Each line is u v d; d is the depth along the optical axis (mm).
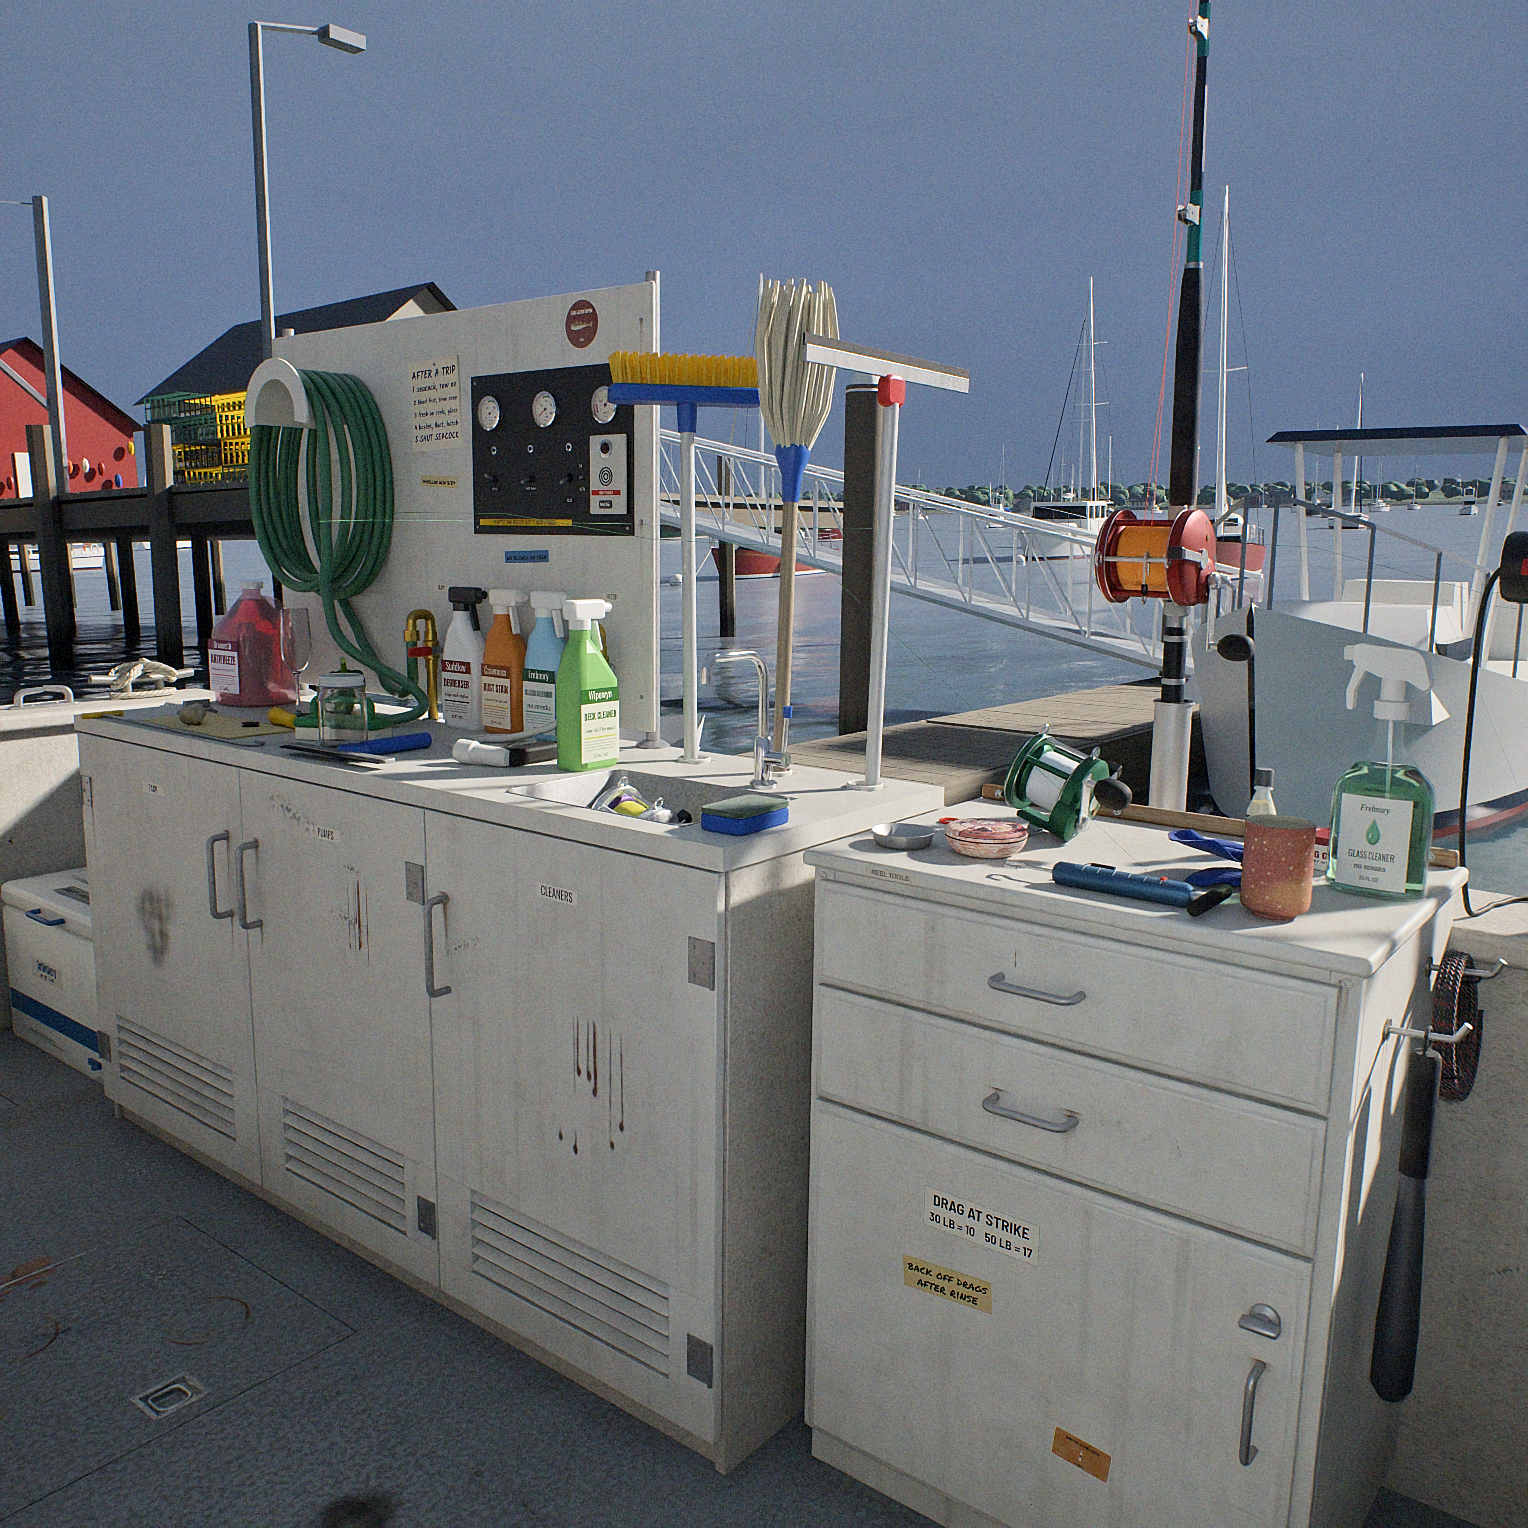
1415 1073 1310
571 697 2029
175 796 2385
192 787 2342
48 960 3007
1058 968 1404
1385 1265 1355
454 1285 2024
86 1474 1705
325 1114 2197
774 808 1675
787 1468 1742
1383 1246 1458
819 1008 1622
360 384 2631
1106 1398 1430
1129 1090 1369
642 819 1718
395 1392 1885
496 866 1836
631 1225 1752
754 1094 1683
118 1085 2684
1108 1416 1431
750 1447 1767
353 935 2079
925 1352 1577
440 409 2510
